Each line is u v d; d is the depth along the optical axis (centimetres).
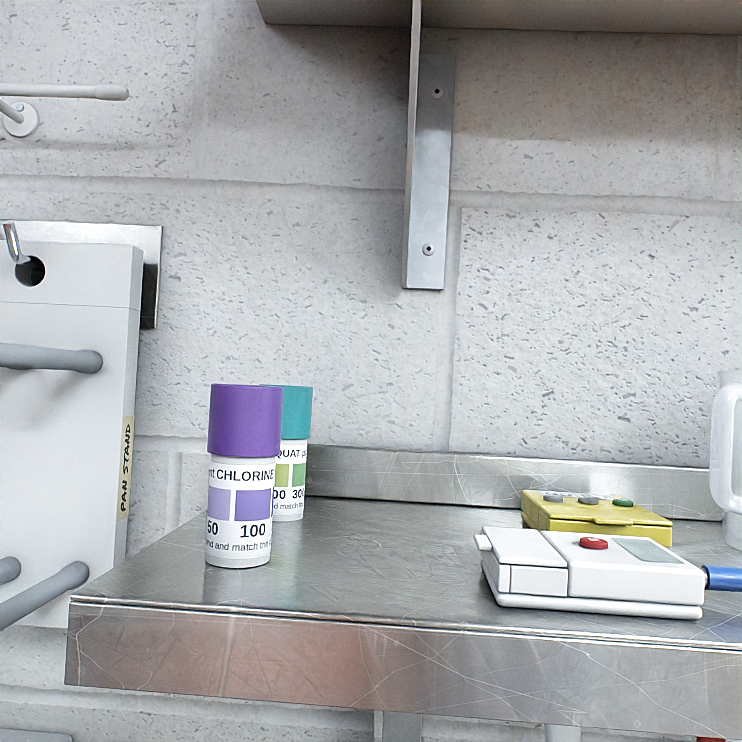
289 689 24.3
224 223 50.4
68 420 46.3
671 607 25.3
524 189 49.2
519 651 23.9
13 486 46.4
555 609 25.5
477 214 49.3
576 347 48.7
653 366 48.4
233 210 50.4
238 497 29.1
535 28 49.0
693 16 46.4
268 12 48.8
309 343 49.8
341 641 24.2
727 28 47.7
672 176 48.6
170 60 51.0
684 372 48.2
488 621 24.3
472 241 49.3
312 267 49.9
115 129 51.0
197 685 24.5
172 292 50.5
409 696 24.1
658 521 35.1
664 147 48.7
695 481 46.8
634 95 48.9
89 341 46.4
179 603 24.6
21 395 46.6
